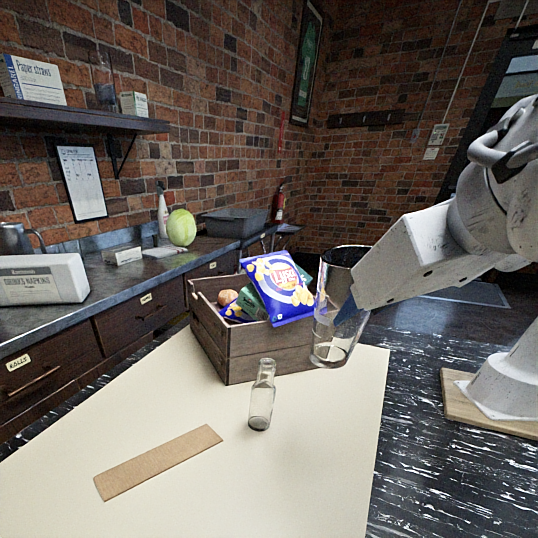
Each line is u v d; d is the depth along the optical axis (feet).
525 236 0.500
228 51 6.274
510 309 10.348
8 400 2.662
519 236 0.508
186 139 6.053
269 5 6.962
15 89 3.099
